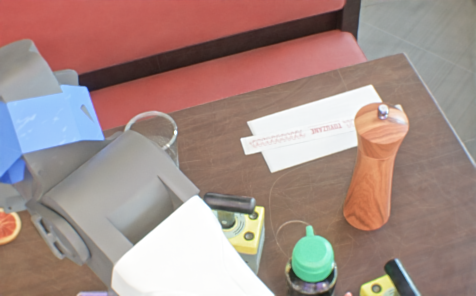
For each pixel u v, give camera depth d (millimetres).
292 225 1036
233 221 945
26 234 1045
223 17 1509
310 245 845
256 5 1511
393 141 878
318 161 1103
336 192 1067
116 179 428
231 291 412
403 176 1078
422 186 1066
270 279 986
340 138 1126
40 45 1415
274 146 1121
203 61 1669
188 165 1109
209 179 1091
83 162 471
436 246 1003
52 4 1352
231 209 913
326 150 1114
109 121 1543
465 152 1100
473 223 1022
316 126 1136
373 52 2277
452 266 982
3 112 439
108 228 415
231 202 912
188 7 1461
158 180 434
